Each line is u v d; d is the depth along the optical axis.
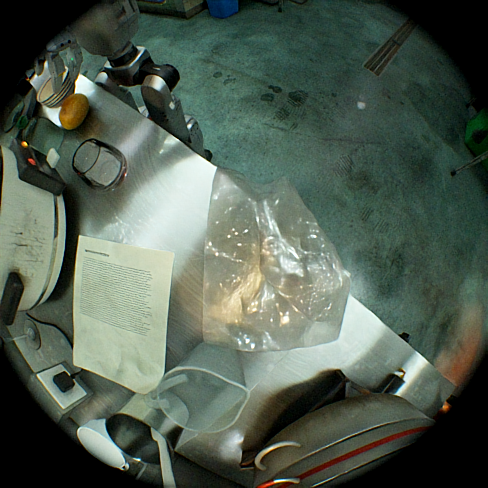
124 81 0.558
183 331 0.369
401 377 0.460
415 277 1.112
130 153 0.419
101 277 0.387
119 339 0.369
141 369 0.360
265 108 1.289
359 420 0.312
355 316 0.527
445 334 1.040
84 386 0.347
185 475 0.406
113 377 0.358
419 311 1.082
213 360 0.360
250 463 0.416
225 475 0.462
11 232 0.227
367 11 1.457
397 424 0.258
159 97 0.592
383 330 0.516
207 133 1.282
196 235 0.390
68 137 0.440
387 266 1.133
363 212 1.180
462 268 1.092
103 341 0.369
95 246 0.396
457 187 1.168
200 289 0.378
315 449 0.280
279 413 0.498
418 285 1.104
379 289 1.119
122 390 0.355
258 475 0.307
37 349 0.370
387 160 1.214
